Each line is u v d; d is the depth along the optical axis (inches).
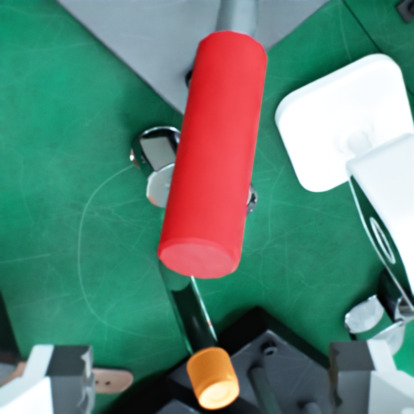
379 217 11.69
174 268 7.68
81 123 12.74
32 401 7.88
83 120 12.71
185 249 7.34
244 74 8.23
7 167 12.82
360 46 13.51
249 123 8.04
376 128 14.30
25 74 11.90
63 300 15.03
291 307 17.28
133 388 17.31
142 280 15.35
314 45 13.21
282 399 18.06
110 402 17.37
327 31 13.12
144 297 15.66
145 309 15.88
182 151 7.84
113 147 13.22
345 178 14.88
